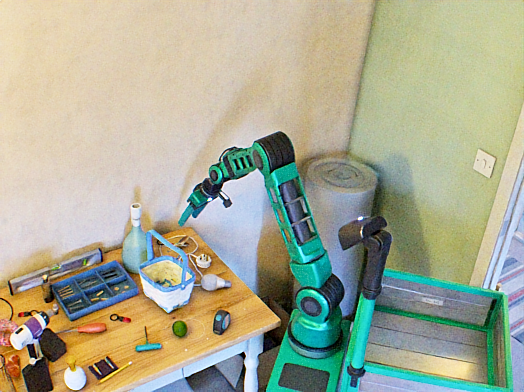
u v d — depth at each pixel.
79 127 1.844
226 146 2.412
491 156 2.444
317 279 1.864
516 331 3.610
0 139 1.607
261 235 2.819
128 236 2.062
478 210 2.568
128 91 1.937
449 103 2.515
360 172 2.794
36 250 1.905
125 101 1.947
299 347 1.952
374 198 2.946
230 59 2.213
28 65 1.576
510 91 2.319
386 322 2.121
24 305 1.792
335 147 2.908
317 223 2.696
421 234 2.811
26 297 1.825
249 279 2.896
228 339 1.983
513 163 2.384
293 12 2.322
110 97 1.890
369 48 2.715
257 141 1.736
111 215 2.121
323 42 2.522
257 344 2.149
